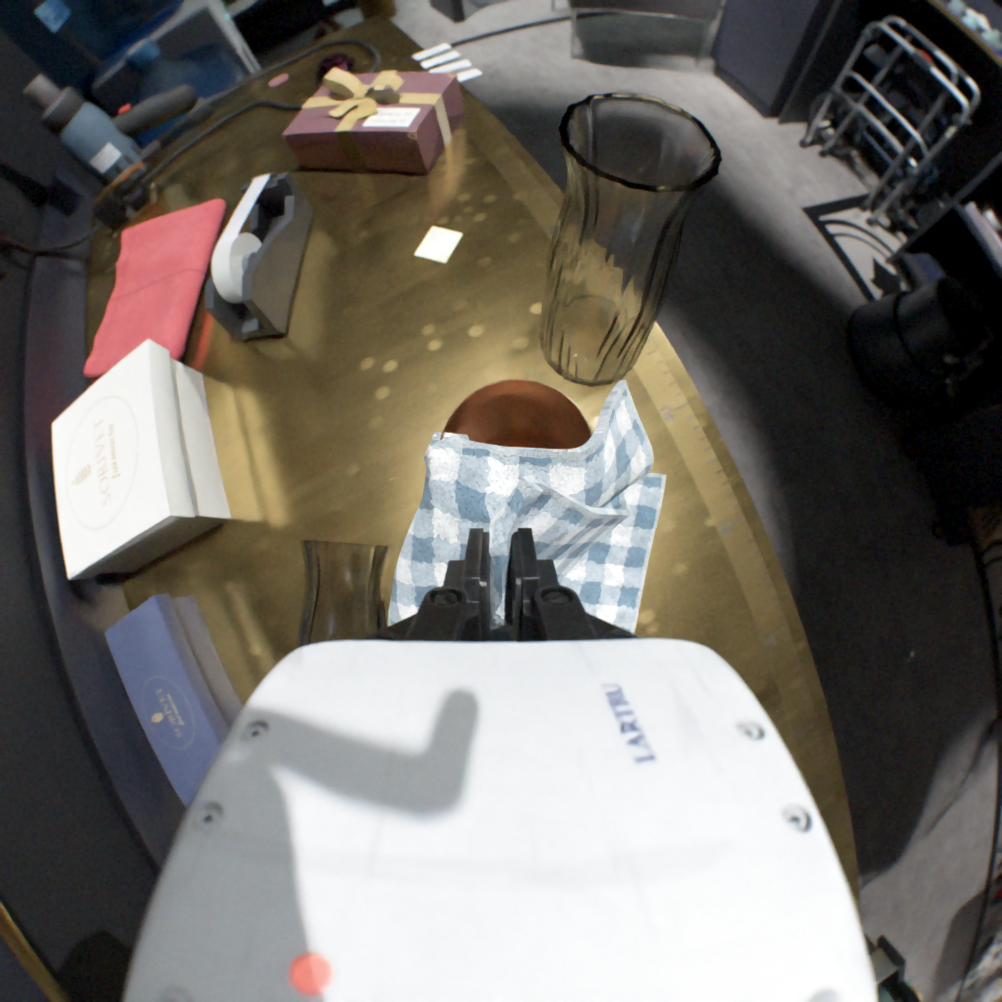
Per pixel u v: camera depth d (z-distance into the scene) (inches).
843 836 10.38
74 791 8.32
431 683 2.88
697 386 47.99
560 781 2.01
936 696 39.96
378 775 2.06
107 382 11.44
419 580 9.33
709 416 12.41
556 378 13.00
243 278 11.62
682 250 49.54
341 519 13.35
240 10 25.25
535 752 2.22
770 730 2.28
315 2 58.57
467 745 2.29
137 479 10.88
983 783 35.72
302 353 14.02
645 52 53.60
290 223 13.14
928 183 36.77
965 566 41.03
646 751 2.18
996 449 26.96
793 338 47.02
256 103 15.89
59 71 12.40
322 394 13.79
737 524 12.06
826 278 46.98
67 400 13.86
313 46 16.44
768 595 11.76
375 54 15.25
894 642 42.04
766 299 47.80
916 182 36.18
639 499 11.79
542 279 13.33
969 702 38.61
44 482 11.67
